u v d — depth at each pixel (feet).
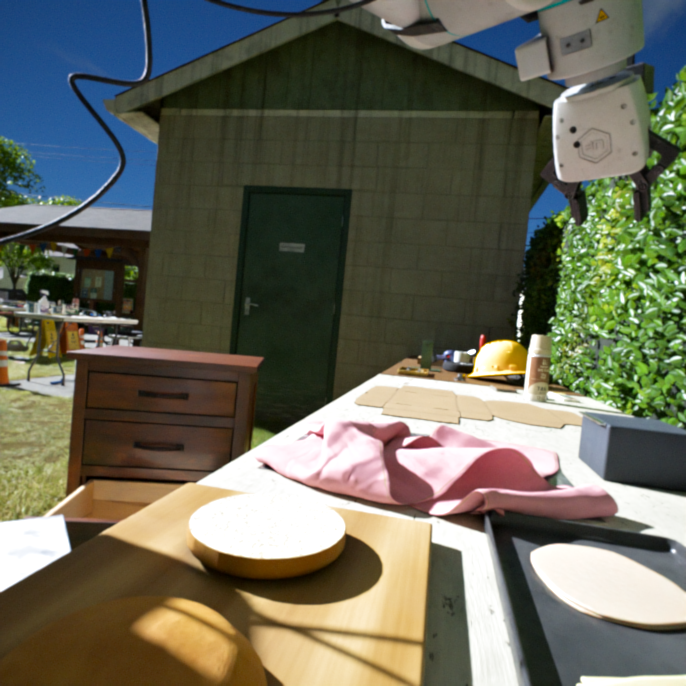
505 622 0.911
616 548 1.319
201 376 5.328
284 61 13.058
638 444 2.009
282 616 0.813
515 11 1.480
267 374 13.376
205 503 1.266
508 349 6.359
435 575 1.103
